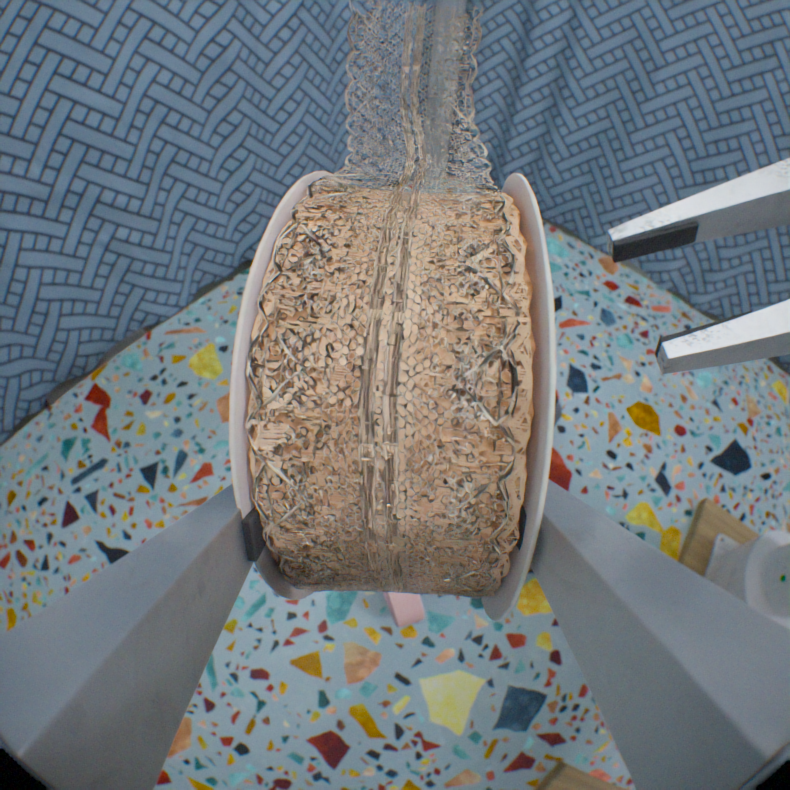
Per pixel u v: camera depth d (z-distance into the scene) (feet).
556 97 2.053
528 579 1.210
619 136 1.943
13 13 0.628
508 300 0.246
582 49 1.760
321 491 0.242
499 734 0.870
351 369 0.247
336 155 2.265
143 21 1.035
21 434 1.368
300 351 0.243
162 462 1.395
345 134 2.220
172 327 1.828
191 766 0.704
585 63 1.803
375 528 0.249
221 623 0.179
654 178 1.940
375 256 0.269
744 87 1.307
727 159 1.565
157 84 1.239
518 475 0.231
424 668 1.018
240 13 1.279
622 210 2.168
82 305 1.492
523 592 1.182
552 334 0.217
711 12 1.192
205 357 1.728
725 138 1.525
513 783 0.746
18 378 1.321
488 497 0.240
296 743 0.827
